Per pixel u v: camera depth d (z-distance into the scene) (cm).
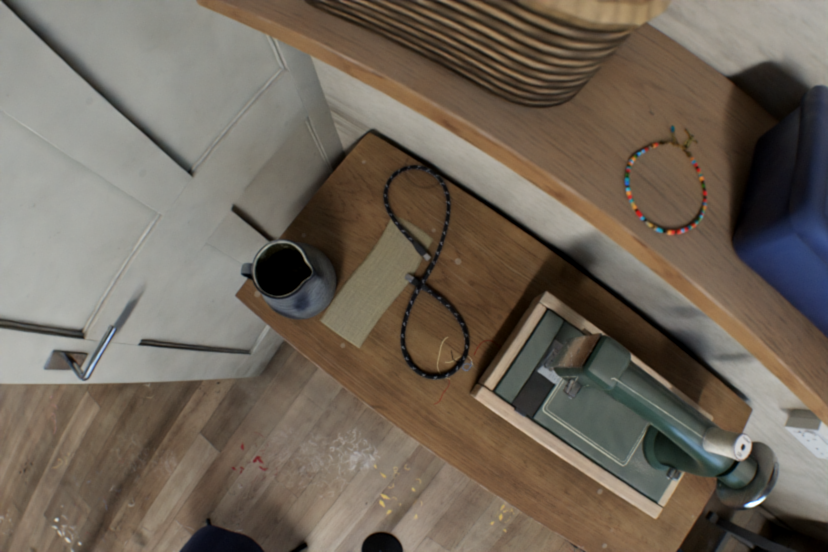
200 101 56.2
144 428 150.4
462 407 64.1
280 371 155.8
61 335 52.0
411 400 64.6
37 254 42.2
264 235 101.1
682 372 64.1
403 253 70.1
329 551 138.8
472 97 22.4
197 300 88.6
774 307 19.1
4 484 141.0
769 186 17.8
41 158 36.2
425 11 17.8
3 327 39.9
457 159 68.0
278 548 139.0
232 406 152.8
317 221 71.9
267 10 24.8
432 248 70.3
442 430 63.4
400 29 20.9
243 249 93.2
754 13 18.2
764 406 61.4
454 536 139.7
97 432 149.5
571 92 19.8
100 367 64.6
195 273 82.3
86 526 138.4
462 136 23.5
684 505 58.4
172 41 44.3
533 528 139.4
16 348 43.2
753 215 18.4
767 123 22.2
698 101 22.5
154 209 59.2
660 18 24.1
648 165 21.3
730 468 38.4
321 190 73.3
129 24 36.9
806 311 18.1
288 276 68.6
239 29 53.4
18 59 26.2
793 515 103.6
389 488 144.8
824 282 15.4
